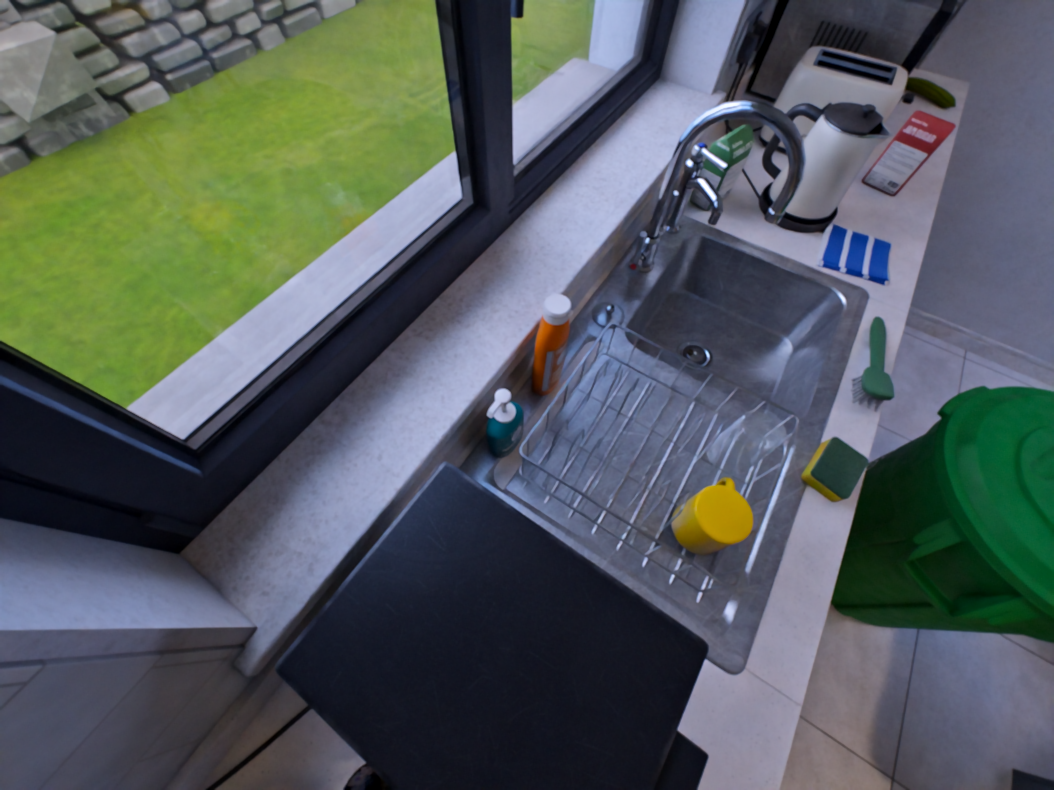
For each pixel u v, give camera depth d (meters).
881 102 0.987
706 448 0.666
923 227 1.024
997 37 1.279
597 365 0.818
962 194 1.587
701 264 1.053
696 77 1.029
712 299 1.107
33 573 0.300
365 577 0.317
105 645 0.306
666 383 0.800
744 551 0.654
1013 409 0.976
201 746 0.480
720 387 0.992
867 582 1.220
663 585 0.629
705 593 0.624
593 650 0.296
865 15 1.056
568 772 0.264
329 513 0.531
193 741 0.464
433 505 0.344
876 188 1.088
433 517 0.339
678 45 1.002
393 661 0.291
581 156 0.907
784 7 1.252
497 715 0.278
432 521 0.338
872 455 1.709
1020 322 1.785
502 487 0.693
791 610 0.612
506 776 0.263
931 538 0.938
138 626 0.326
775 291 0.997
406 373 0.633
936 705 1.307
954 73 1.379
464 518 0.339
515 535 0.333
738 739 0.539
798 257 0.966
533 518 0.667
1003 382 1.891
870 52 1.099
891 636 1.397
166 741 0.420
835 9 1.077
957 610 0.925
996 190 1.528
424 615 0.305
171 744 0.430
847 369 0.818
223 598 0.478
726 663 0.575
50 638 0.267
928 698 1.315
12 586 0.275
